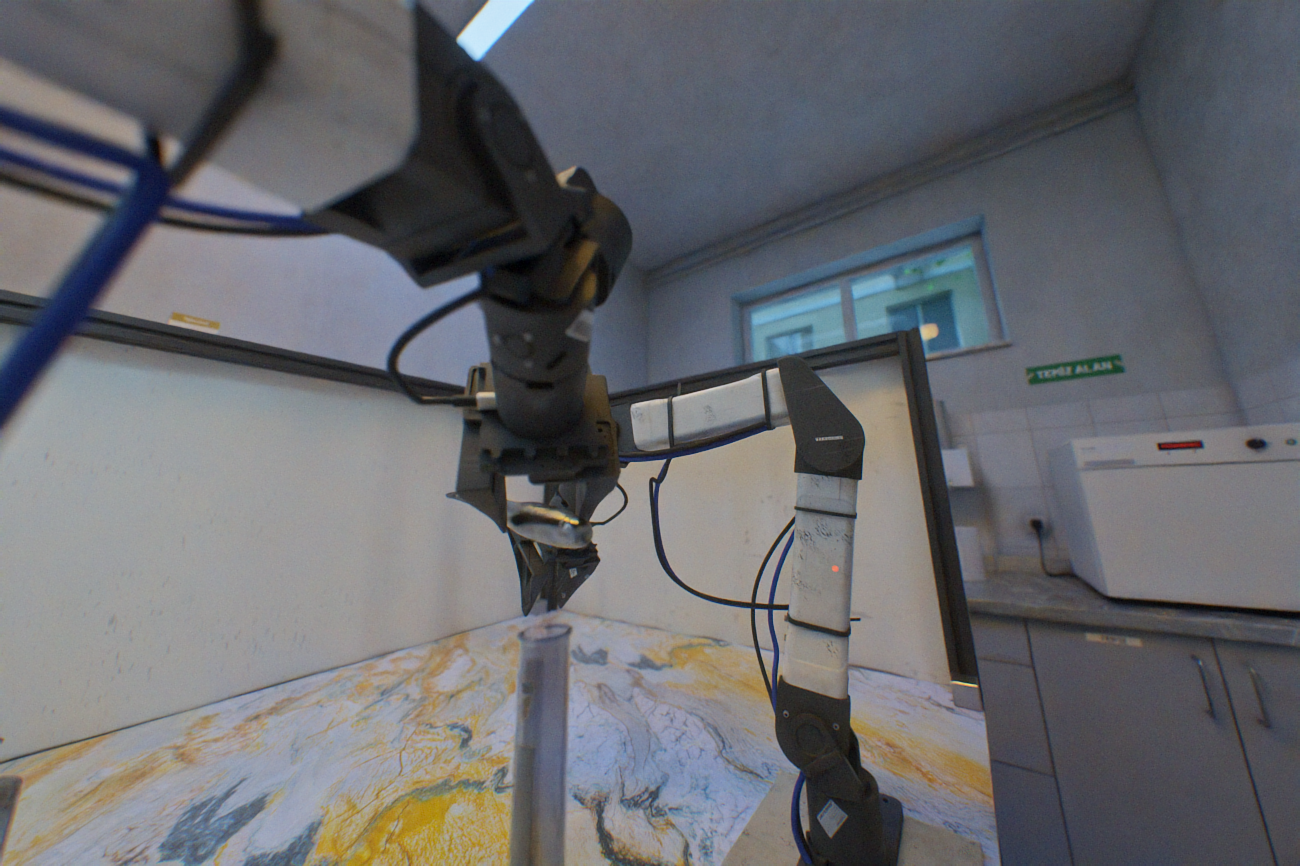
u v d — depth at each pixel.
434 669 0.845
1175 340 1.626
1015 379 1.889
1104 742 1.153
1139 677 1.136
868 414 0.873
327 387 0.928
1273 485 1.113
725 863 0.371
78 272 0.094
